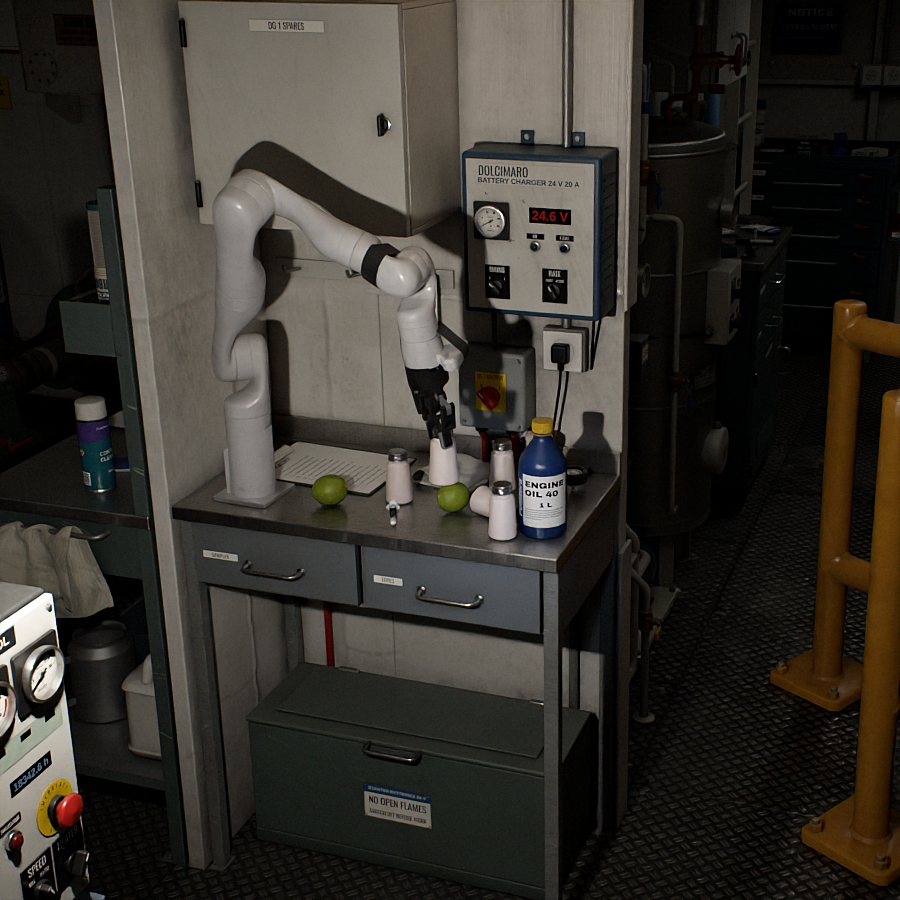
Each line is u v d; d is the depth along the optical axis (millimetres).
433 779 3065
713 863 3196
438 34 2716
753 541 4795
